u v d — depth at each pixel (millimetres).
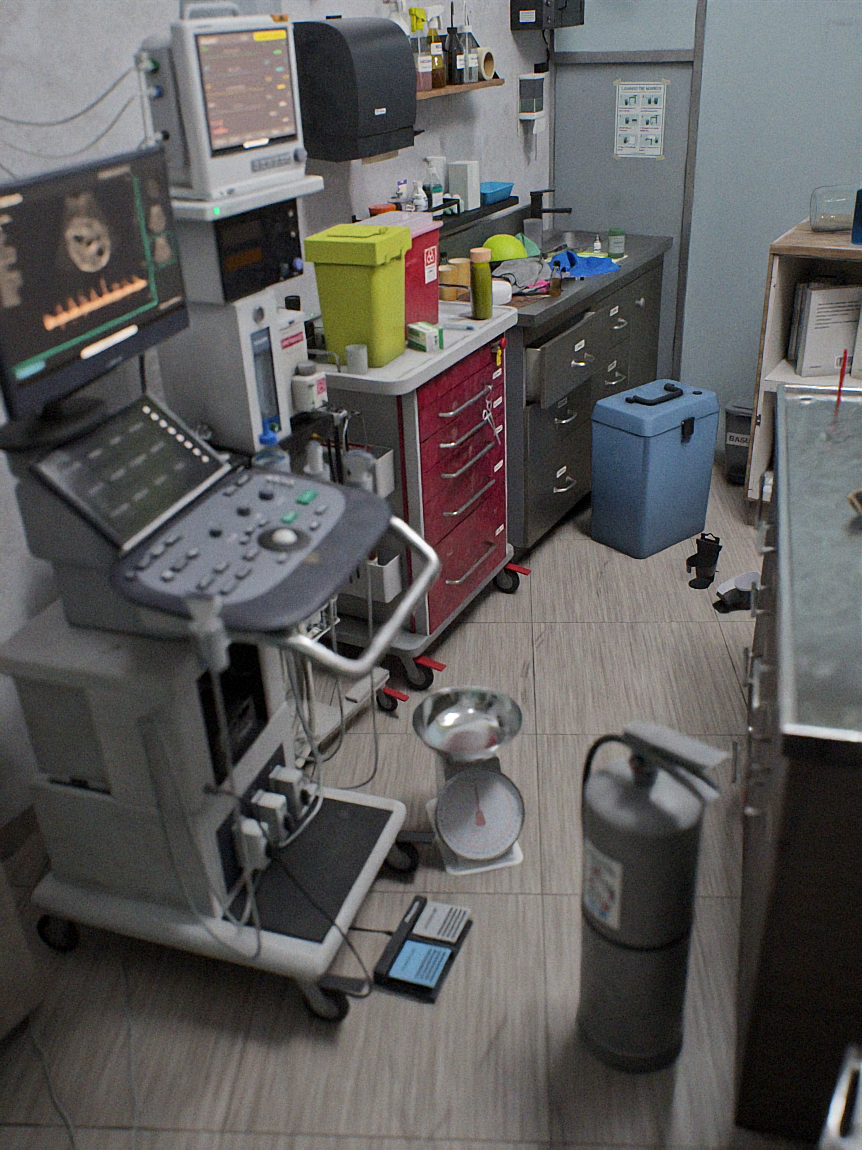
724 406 4448
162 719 1910
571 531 4037
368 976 2131
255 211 2268
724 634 3348
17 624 2499
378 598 3020
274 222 2328
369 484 2111
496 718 2546
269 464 2147
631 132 4153
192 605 1612
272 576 1771
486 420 3083
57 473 1772
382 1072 2034
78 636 2008
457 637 3406
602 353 3754
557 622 3458
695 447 3746
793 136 3864
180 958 2302
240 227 2238
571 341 3495
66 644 1984
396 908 2400
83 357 1738
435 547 3033
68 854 2196
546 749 2880
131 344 1860
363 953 2291
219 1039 2116
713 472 4464
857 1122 1035
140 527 1818
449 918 2308
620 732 2931
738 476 4276
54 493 1764
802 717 1502
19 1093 2030
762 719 2219
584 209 4387
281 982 2233
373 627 3165
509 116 3999
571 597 3597
